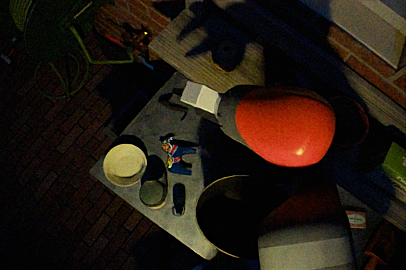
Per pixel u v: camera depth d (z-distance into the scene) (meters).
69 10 1.016
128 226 1.740
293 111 0.434
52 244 1.613
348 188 0.810
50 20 0.973
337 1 0.709
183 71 0.809
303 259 0.379
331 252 0.384
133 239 1.727
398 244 1.144
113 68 1.985
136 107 1.864
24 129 1.750
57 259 1.597
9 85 1.798
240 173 1.096
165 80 1.600
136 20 1.219
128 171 1.013
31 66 1.865
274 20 0.740
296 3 0.686
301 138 0.426
